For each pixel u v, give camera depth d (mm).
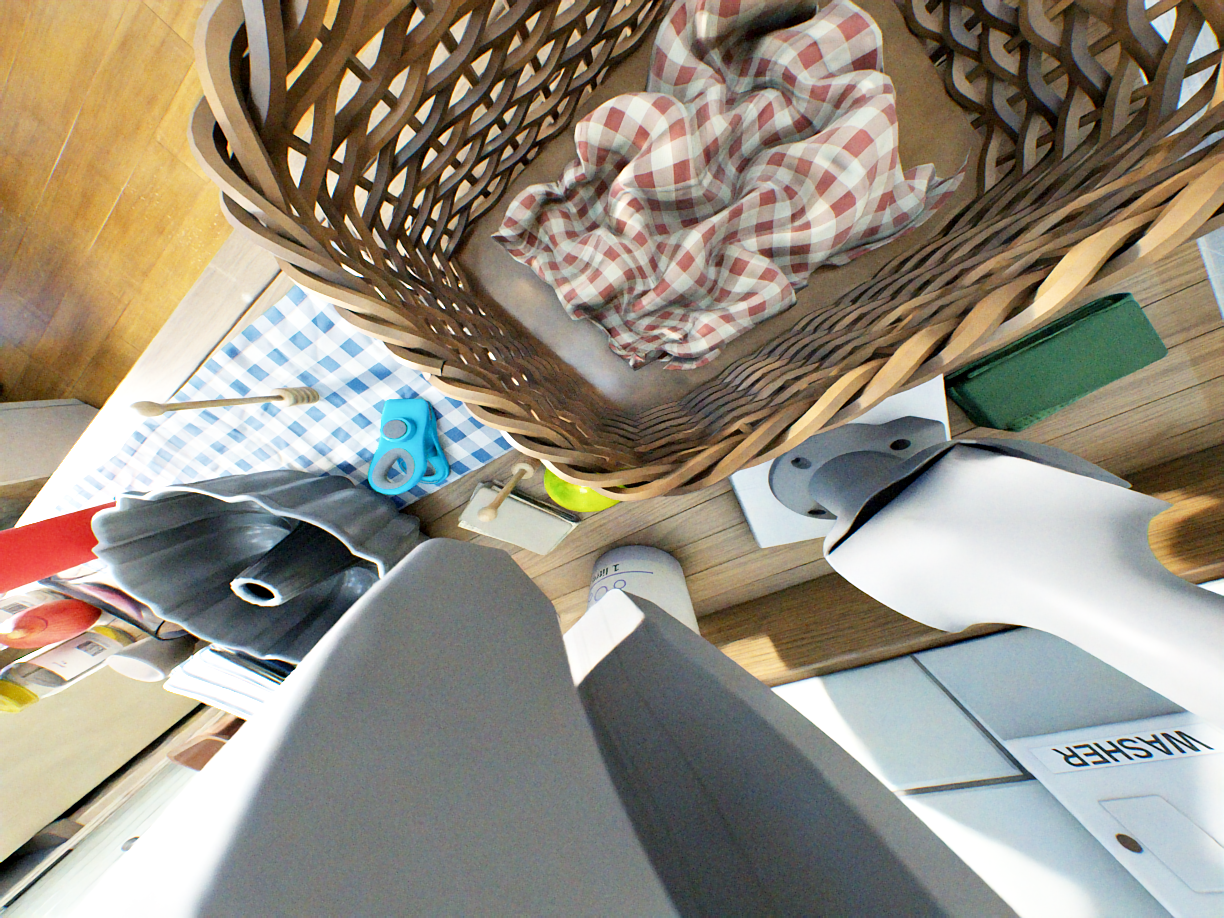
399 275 174
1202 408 235
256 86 107
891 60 170
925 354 120
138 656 424
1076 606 119
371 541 258
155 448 332
